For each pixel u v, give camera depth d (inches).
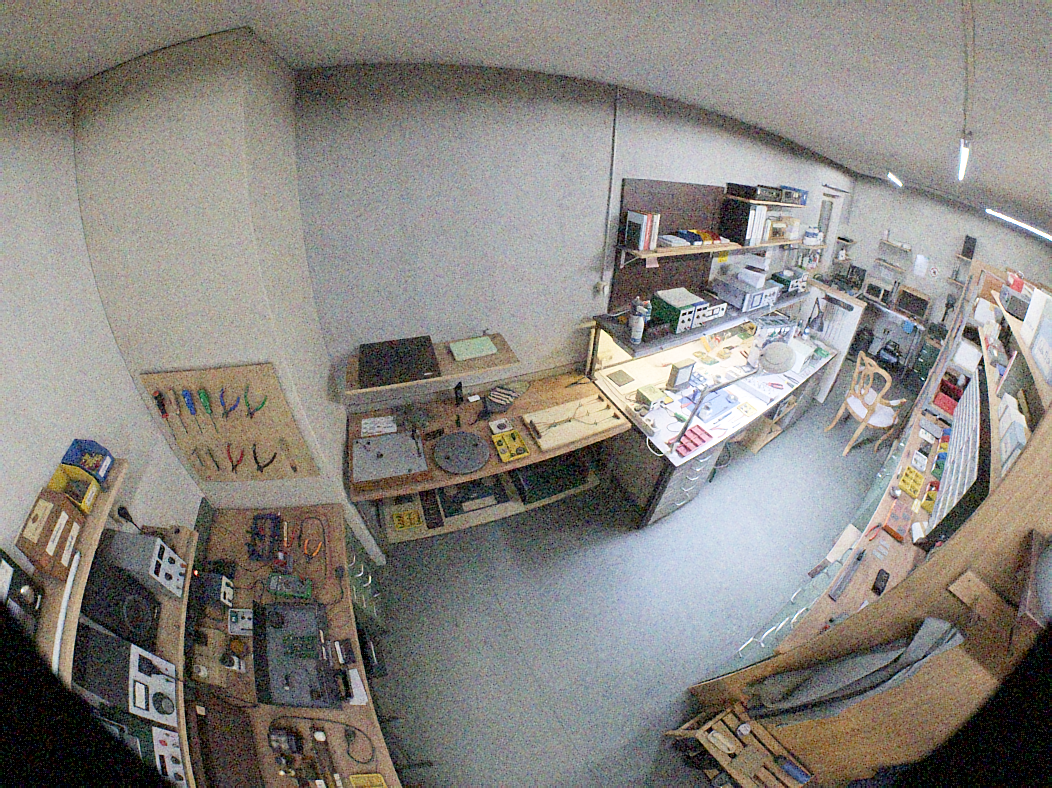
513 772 16.86
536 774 16.50
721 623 45.30
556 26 36.85
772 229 104.89
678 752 17.48
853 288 155.06
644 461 74.66
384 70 51.84
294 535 39.76
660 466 69.15
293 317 45.34
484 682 36.81
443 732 24.36
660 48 40.77
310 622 26.16
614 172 78.64
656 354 102.83
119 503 15.42
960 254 90.29
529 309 82.33
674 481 67.63
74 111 12.99
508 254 75.14
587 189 77.35
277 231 40.98
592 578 62.14
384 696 29.59
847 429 97.04
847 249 163.18
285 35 29.32
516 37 41.80
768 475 85.93
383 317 68.31
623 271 88.81
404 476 54.50
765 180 105.04
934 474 35.34
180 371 30.91
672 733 21.06
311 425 43.72
